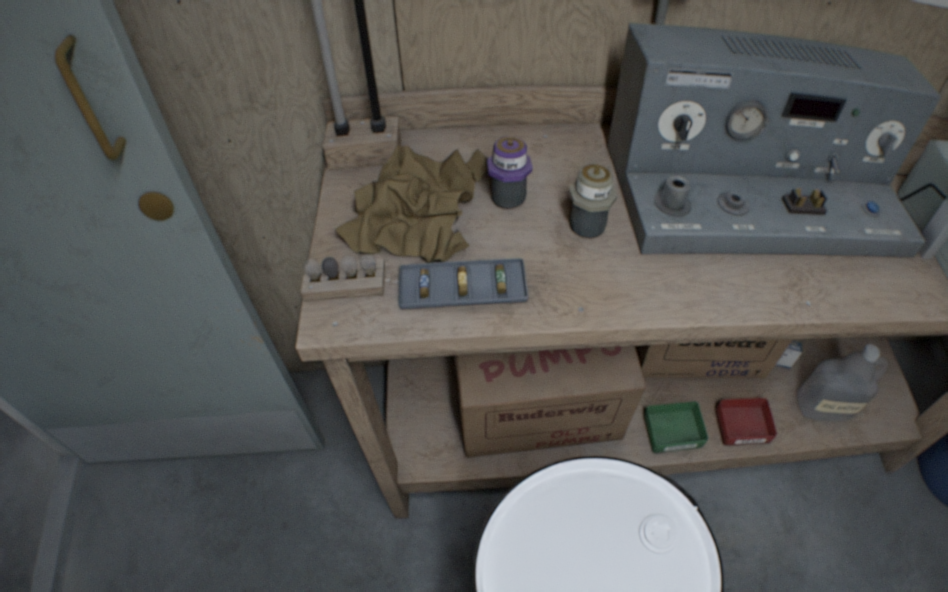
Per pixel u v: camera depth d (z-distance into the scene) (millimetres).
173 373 1316
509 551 920
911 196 990
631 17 955
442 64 1023
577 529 938
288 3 878
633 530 936
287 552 1597
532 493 974
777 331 913
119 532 1604
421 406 1587
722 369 1597
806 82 827
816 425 1568
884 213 972
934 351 1982
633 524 942
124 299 1070
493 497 1693
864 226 950
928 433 1517
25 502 1636
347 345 864
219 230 1326
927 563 1572
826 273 953
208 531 1619
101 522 1617
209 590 1532
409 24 944
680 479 1723
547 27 969
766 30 971
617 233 983
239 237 1355
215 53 936
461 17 942
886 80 834
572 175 1059
